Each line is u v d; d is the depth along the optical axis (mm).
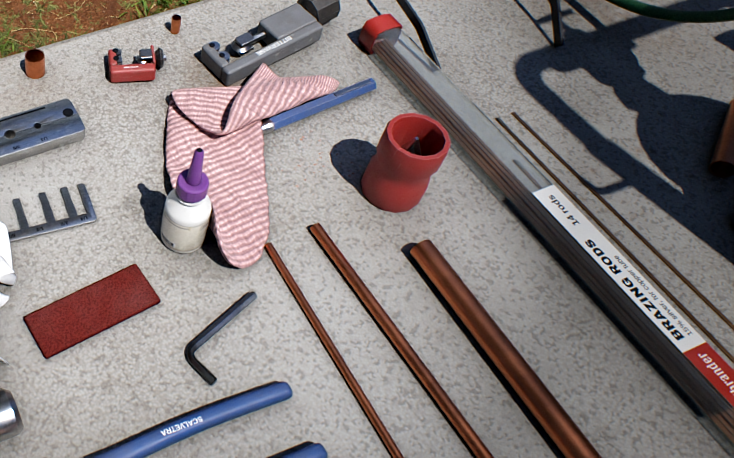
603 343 601
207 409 561
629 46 795
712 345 600
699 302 622
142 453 542
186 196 601
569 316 615
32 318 612
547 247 653
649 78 768
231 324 614
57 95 762
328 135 728
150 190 692
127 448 542
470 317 599
